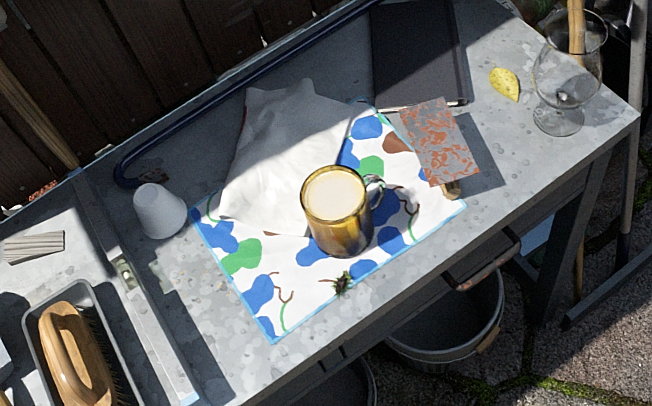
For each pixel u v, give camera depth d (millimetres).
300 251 850
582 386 1462
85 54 866
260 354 791
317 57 1018
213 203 912
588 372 1473
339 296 803
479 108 916
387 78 950
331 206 772
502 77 929
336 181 789
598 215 1666
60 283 893
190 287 854
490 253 959
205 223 898
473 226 826
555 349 1514
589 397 1445
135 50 909
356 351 924
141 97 974
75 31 833
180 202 907
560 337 1526
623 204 1393
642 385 1433
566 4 1934
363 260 828
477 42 978
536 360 1510
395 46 980
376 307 795
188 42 953
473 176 862
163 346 765
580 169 869
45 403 806
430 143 825
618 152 1747
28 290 897
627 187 1347
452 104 920
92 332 810
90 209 887
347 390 1442
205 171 945
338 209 769
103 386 755
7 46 791
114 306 860
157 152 979
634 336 1493
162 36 919
